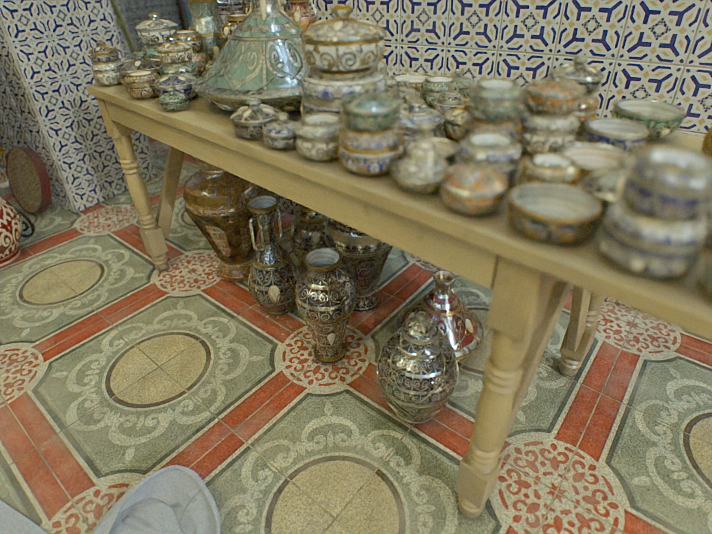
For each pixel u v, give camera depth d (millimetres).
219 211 1359
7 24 1616
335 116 745
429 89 953
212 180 1363
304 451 1025
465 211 560
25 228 1844
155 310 1455
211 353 1289
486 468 779
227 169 943
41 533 872
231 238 1451
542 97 684
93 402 1150
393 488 948
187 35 1207
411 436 1052
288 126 777
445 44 1303
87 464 1005
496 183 546
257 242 1792
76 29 1828
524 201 565
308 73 804
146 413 1120
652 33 1049
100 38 1922
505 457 1000
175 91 1030
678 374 1182
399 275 1585
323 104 775
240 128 823
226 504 926
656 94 1104
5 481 971
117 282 1588
